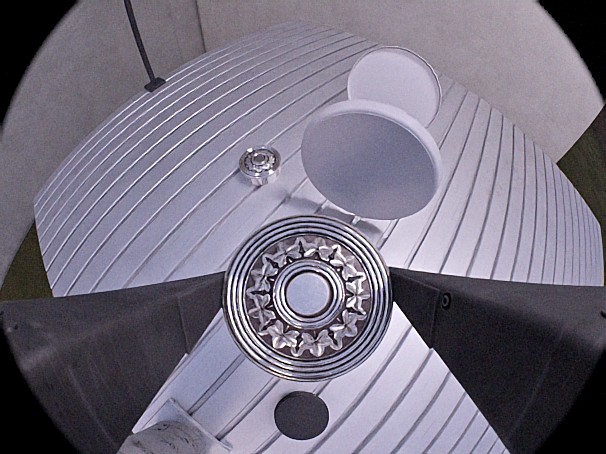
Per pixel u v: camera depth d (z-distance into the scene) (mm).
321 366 86
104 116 1319
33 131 761
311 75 590
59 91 809
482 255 372
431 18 652
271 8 1051
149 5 947
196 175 419
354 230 108
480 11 475
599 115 2818
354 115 231
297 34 738
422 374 285
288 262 100
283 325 90
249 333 90
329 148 283
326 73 590
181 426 218
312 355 88
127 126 486
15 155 676
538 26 325
